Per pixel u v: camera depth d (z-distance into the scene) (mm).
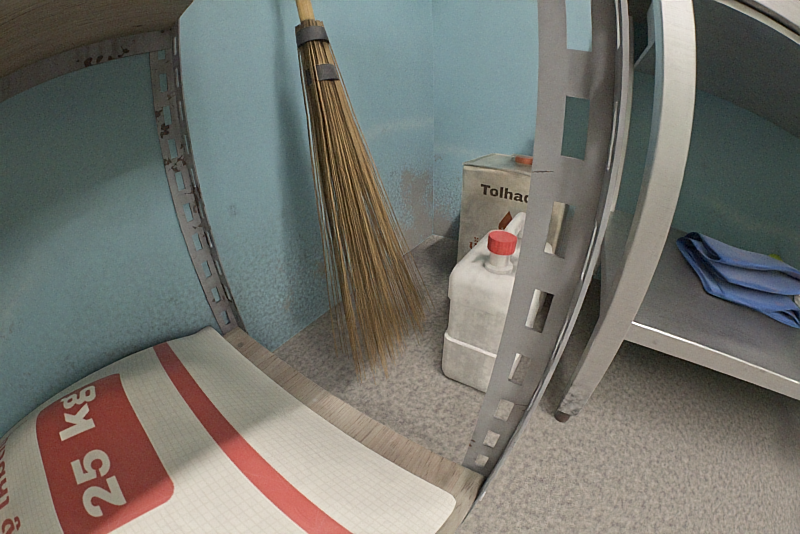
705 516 198
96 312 278
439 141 909
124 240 299
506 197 593
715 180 464
